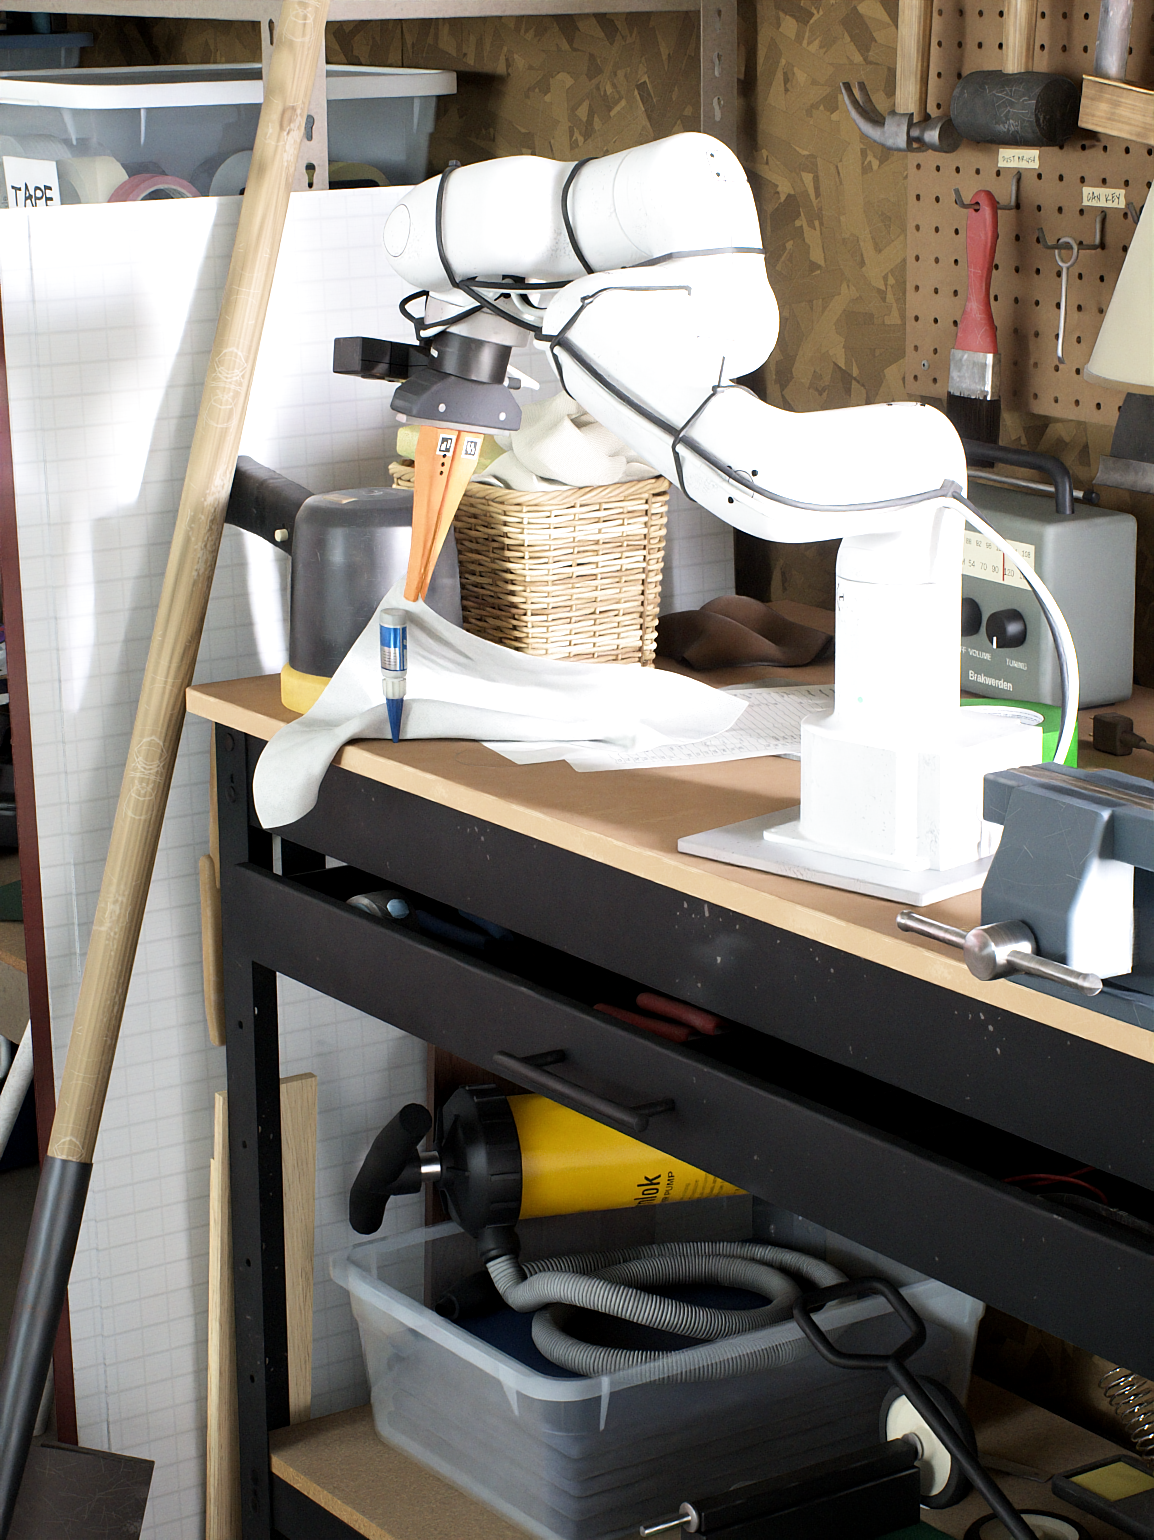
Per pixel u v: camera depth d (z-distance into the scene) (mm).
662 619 2952
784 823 2363
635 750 2596
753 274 2371
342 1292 3125
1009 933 1930
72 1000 2941
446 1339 2832
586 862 2435
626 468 2781
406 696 2713
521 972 2735
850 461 2195
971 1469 2425
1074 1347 3091
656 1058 2349
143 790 2837
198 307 2911
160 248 2884
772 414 2197
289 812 2669
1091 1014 1990
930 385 3032
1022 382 2935
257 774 2679
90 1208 2979
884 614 2257
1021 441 2983
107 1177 2976
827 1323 2827
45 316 2835
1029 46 2802
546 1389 2854
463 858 2568
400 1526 2820
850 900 2213
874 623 2261
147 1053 2981
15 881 3768
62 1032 2940
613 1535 2772
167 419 2909
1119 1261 1994
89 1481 2825
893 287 3092
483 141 3592
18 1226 4036
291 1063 3063
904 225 3069
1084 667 2705
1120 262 2820
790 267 3208
